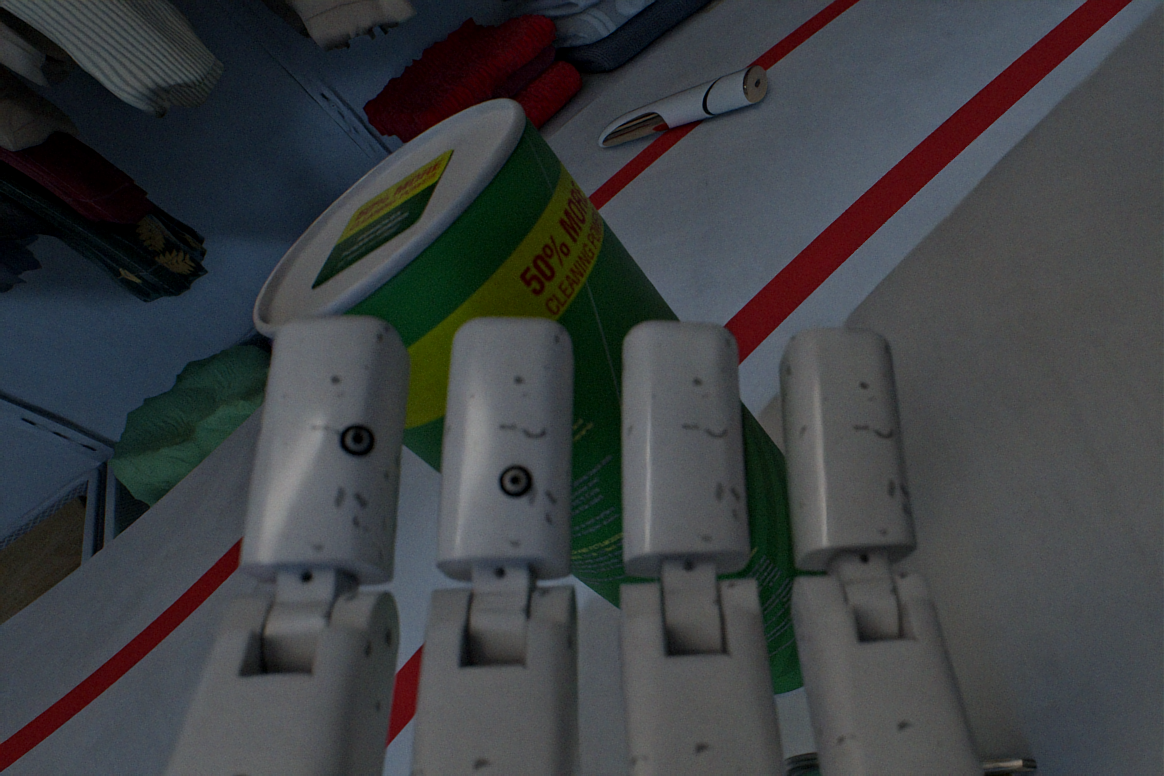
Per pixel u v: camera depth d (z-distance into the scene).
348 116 1.053
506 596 0.075
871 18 0.552
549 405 0.081
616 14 0.999
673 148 0.529
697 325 0.090
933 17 0.516
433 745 0.061
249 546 0.066
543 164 0.135
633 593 0.079
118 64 0.538
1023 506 0.261
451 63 1.007
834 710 0.077
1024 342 0.304
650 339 0.087
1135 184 0.337
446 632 0.068
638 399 0.085
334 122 1.055
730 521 0.084
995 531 0.259
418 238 0.113
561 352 0.084
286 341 0.072
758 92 0.515
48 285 0.901
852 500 0.089
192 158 0.950
